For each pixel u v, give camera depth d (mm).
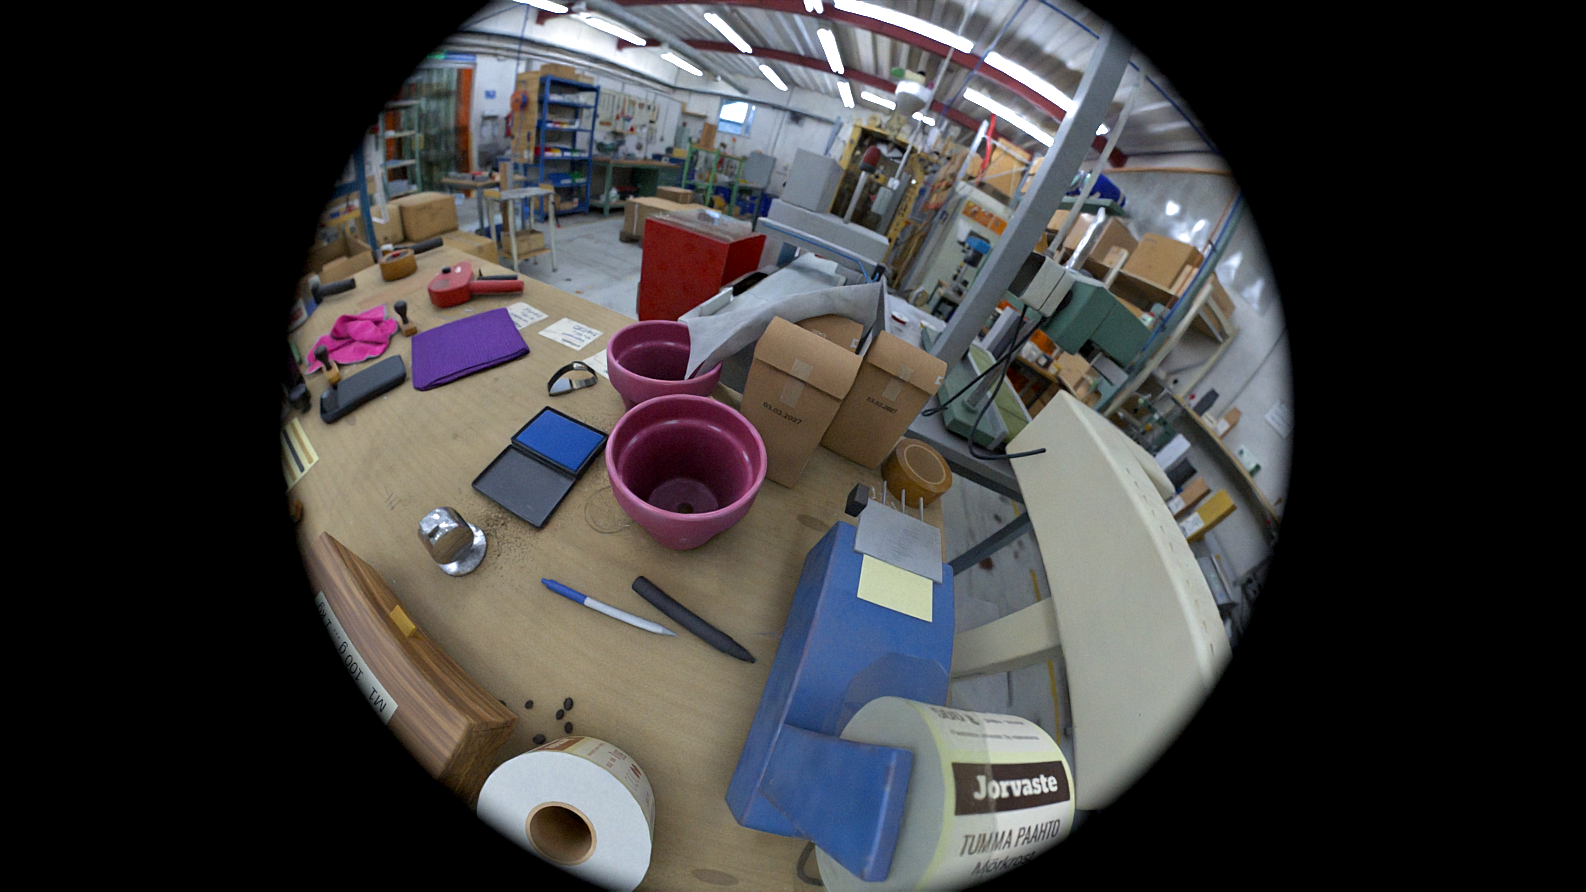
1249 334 819
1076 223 2257
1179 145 1163
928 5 1580
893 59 3031
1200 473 1080
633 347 384
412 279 452
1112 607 177
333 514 148
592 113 3067
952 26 1765
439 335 371
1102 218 375
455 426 299
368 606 94
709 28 3295
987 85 2609
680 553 308
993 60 1788
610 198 3925
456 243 1428
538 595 224
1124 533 199
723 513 226
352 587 92
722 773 170
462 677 134
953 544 1519
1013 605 1311
